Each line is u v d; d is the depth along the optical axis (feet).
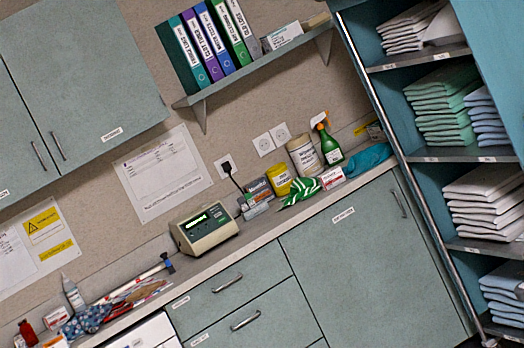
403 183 15.198
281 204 15.755
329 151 16.454
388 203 15.134
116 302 14.990
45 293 15.714
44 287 15.709
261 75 16.638
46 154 14.597
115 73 14.859
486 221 13.595
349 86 17.062
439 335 15.382
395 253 15.172
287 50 15.667
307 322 14.800
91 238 15.901
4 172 14.438
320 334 14.857
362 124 17.068
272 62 16.688
